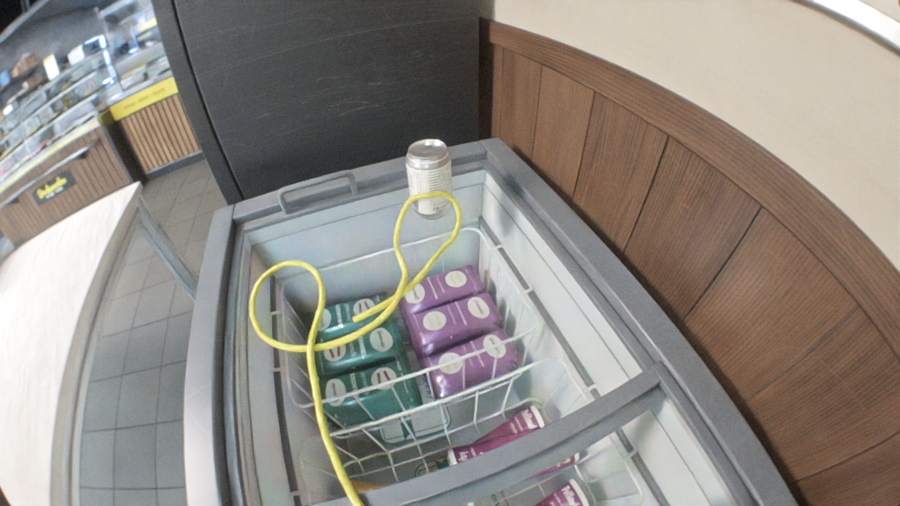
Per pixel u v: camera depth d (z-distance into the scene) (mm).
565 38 452
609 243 513
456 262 812
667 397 322
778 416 242
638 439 372
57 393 240
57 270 420
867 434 123
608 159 461
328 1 481
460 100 717
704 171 309
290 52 516
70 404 261
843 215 159
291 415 472
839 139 151
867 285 139
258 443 334
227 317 402
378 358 612
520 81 617
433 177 475
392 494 250
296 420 484
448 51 630
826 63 139
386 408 591
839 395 167
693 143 302
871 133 120
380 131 698
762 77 206
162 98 2036
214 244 485
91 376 1045
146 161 2265
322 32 516
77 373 305
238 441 289
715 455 241
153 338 1269
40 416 203
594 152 486
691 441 280
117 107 1836
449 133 765
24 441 161
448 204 526
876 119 111
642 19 310
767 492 190
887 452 92
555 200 537
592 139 481
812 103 166
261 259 599
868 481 102
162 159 2353
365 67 593
